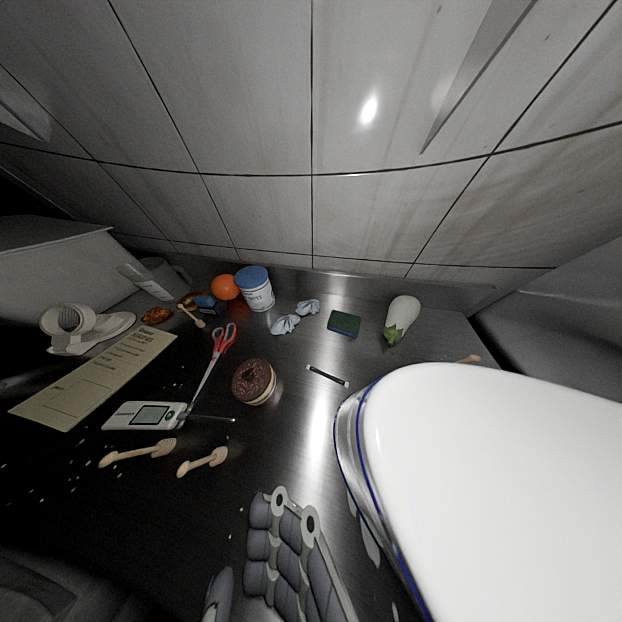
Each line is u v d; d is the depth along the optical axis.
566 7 0.215
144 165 0.425
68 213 0.645
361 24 0.229
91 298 0.540
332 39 0.238
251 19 0.248
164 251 0.651
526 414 0.151
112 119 0.379
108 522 0.275
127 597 0.525
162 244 0.636
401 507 0.122
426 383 0.168
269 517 0.195
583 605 0.109
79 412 0.369
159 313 0.524
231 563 0.240
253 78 0.275
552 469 0.133
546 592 0.109
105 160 0.449
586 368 0.301
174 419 0.326
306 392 0.353
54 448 0.339
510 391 0.163
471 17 0.219
